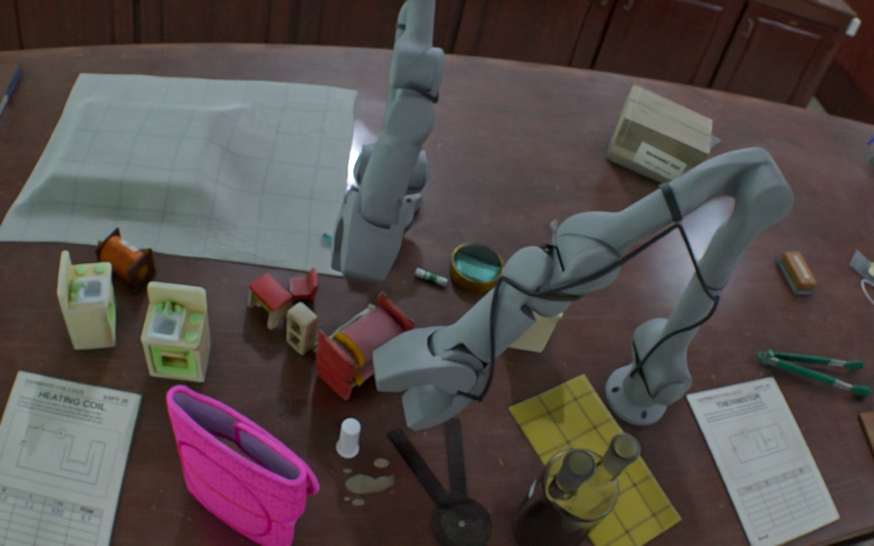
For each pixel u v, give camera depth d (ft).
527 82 5.506
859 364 4.133
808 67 10.317
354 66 5.195
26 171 3.892
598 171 4.924
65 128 4.172
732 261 2.823
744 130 5.819
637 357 3.605
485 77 5.430
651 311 4.142
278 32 8.764
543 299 2.788
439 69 3.246
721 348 4.060
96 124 4.066
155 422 3.067
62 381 3.064
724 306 4.301
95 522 2.671
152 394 3.156
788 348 4.177
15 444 2.789
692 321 3.119
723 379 3.905
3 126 4.112
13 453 2.758
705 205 4.946
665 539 3.175
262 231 3.951
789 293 4.524
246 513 2.558
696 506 3.323
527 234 4.356
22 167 3.907
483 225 4.331
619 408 3.593
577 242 2.685
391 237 3.381
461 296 3.931
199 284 3.629
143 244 3.713
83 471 2.807
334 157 4.469
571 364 3.771
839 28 9.776
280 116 4.645
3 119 4.157
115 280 3.526
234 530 2.826
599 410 3.594
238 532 2.824
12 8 7.514
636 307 4.139
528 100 5.334
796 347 4.198
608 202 4.721
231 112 4.432
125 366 3.216
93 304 3.041
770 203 2.500
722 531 3.247
